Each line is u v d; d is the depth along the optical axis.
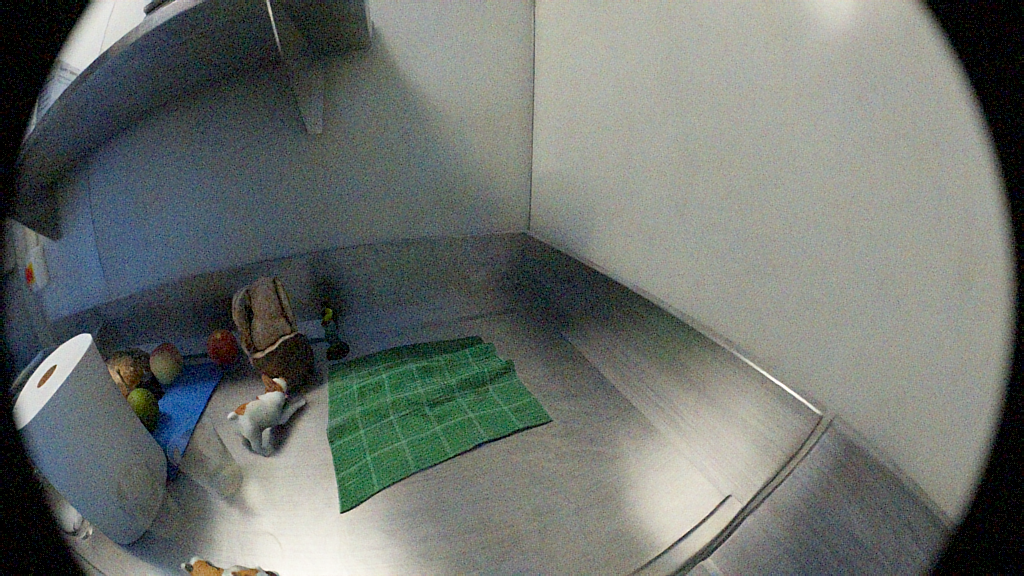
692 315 0.295
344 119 0.439
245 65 0.273
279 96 0.361
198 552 0.093
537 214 0.630
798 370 0.171
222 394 0.318
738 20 0.136
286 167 0.428
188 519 0.119
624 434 0.329
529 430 0.343
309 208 0.481
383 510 0.227
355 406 0.357
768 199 0.186
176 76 0.166
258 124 0.365
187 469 0.175
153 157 0.251
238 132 0.350
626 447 0.310
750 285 0.220
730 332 0.247
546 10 0.417
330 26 0.268
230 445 0.241
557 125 0.491
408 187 0.545
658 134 0.291
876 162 0.076
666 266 0.325
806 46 0.090
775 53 0.122
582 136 0.431
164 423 0.210
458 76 0.482
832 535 0.078
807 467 0.132
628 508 0.233
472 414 0.361
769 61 0.132
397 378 0.409
